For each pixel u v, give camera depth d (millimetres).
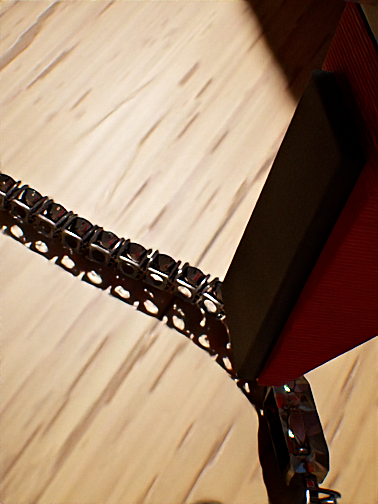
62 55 144
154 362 113
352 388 116
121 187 130
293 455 103
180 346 116
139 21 153
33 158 130
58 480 102
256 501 105
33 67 142
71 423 107
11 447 103
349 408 114
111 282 120
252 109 144
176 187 132
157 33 152
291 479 103
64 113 137
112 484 103
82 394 109
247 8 160
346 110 81
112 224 126
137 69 145
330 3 165
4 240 121
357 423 113
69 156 132
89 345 113
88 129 136
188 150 137
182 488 104
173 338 116
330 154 79
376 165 76
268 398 110
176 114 141
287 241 86
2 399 107
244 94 146
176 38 152
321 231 82
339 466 109
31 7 150
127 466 105
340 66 84
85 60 145
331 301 86
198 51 151
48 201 122
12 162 129
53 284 118
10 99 137
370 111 78
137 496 103
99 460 104
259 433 110
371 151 77
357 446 111
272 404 111
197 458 107
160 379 112
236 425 110
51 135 134
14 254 120
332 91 83
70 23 149
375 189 76
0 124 133
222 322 116
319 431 105
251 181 135
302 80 151
